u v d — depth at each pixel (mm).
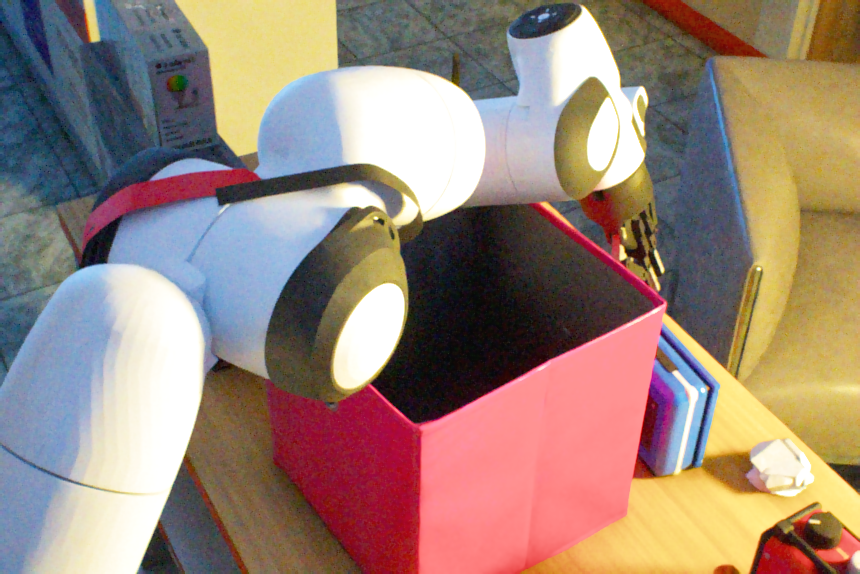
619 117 1065
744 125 2189
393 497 996
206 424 1300
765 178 2074
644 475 1259
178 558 1645
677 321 2861
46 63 3261
